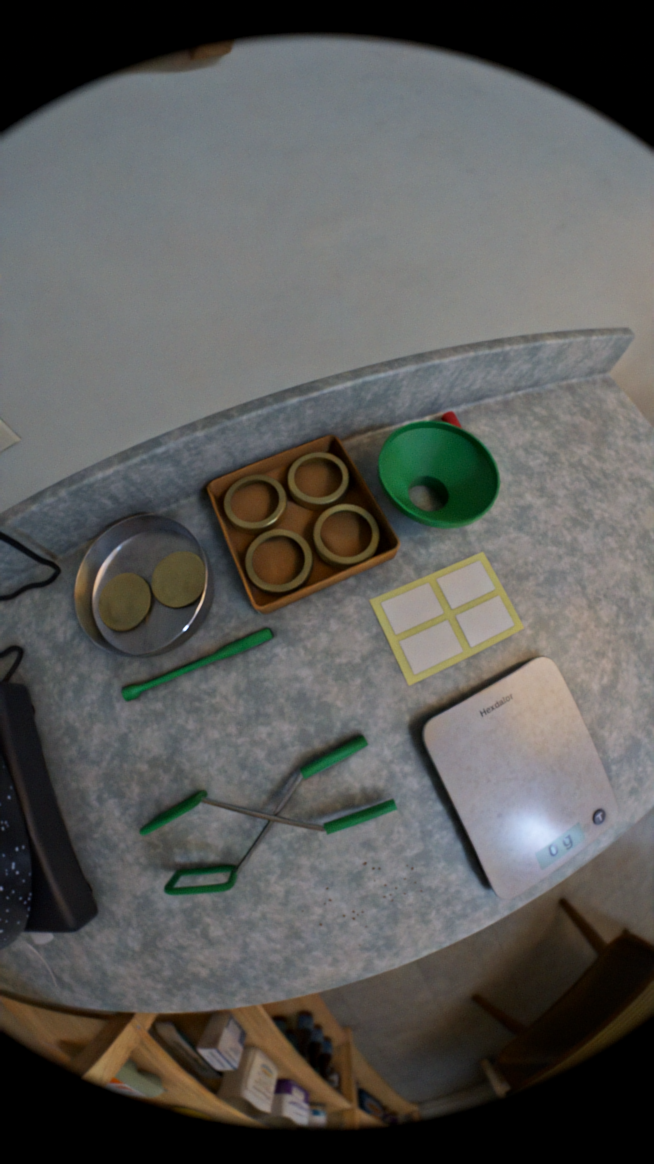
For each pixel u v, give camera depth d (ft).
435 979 2.861
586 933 2.379
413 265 0.872
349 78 0.306
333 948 0.911
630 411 1.576
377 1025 2.632
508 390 1.548
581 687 1.158
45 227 0.434
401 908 0.953
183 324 0.823
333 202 0.636
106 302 0.673
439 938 0.905
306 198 0.610
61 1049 0.589
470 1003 2.662
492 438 1.499
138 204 0.492
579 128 0.351
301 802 1.081
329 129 0.445
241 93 0.313
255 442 1.289
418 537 1.355
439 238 0.796
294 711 1.174
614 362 1.564
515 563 1.313
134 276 0.647
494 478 1.192
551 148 0.472
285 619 1.272
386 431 1.511
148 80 0.201
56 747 1.136
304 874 1.004
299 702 1.183
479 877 0.973
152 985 0.835
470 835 0.975
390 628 1.248
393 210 0.688
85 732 1.156
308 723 1.161
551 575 1.294
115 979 0.830
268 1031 1.604
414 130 0.463
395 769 1.106
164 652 1.184
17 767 0.924
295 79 0.298
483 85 0.288
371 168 0.562
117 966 0.856
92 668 1.229
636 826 3.281
